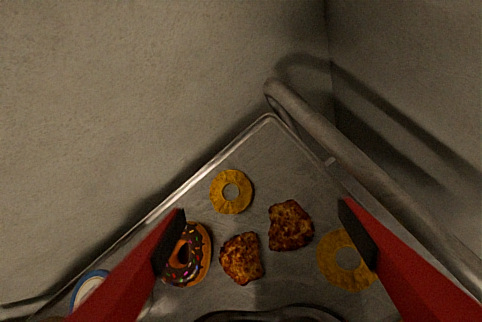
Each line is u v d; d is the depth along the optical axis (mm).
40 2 228
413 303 54
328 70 576
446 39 280
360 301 309
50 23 243
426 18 282
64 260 572
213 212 422
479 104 306
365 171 243
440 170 497
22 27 235
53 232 478
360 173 245
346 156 254
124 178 472
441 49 295
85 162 394
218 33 351
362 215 84
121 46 294
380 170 241
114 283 65
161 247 81
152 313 418
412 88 389
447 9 255
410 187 700
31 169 351
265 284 358
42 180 375
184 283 371
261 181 402
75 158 378
